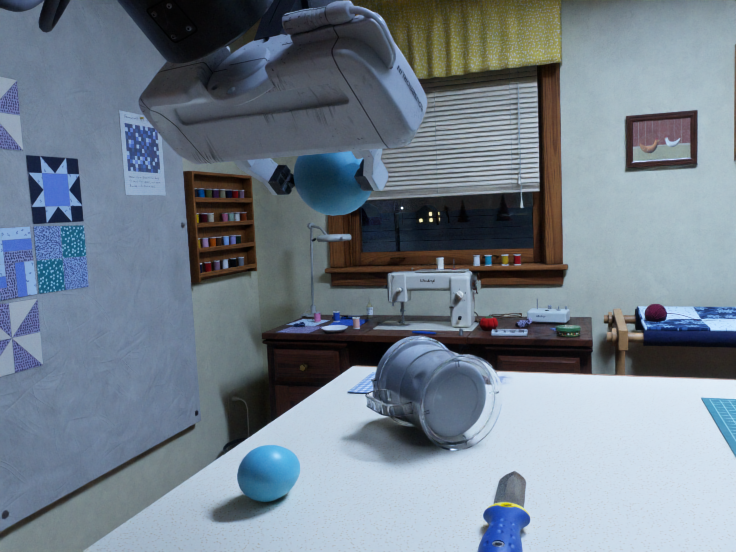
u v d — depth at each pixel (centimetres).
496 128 261.4
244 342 293.1
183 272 242.4
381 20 33.8
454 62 255.7
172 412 235.0
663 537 57.6
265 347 308.1
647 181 245.2
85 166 195.3
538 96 264.6
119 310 208.9
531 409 96.2
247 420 294.9
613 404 96.8
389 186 279.6
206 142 45.4
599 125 248.7
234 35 34.7
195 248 249.7
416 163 274.0
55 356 183.4
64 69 187.7
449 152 268.7
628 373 254.9
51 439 181.6
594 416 91.7
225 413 277.1
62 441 185.5
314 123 39.7
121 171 210.5
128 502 217.9
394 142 38.5
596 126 249.1
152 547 60.0
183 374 241.7
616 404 96.7
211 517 65.6
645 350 251.9
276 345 251.4
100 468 199.8
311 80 36.7
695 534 57.8
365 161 42.2
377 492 69.9
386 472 75.2
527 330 231.5
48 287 181.1
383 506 66.4
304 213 293.9
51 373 182.0
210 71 41.6
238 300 288.5
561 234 256.2
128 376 212.7
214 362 269.4
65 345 187.0
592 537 58.2
